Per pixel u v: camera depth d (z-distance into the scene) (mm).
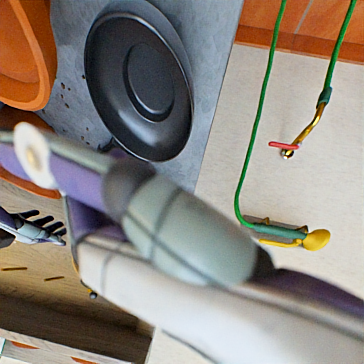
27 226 228
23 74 122
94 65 146
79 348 281
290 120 523
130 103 186
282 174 510
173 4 121
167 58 140
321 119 521
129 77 170
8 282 463
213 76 157
